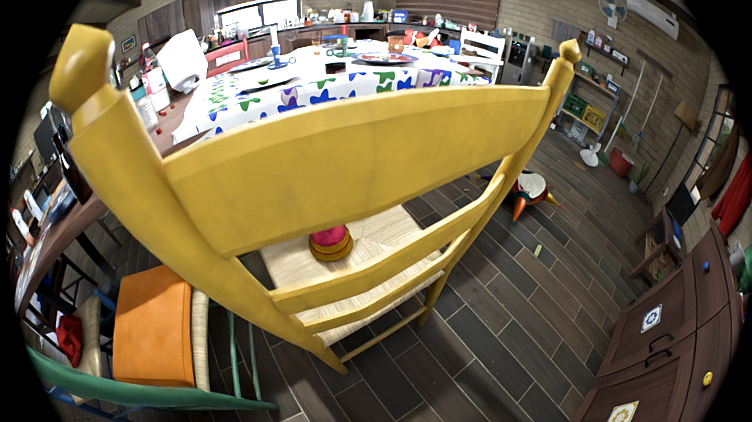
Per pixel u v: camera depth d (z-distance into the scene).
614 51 1.224
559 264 1.074
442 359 0.788
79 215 0.211
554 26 1.771
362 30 2.718
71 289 0.593
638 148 1.643
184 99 0.630
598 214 1.381
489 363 0.766
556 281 1.004
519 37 2.378
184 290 0.425
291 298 0.183
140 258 0.957
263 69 0.771
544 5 1.688
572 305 0.905
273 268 0.527
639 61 1.012
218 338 0.768
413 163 0.109
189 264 0.081
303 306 0.201
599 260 1.086
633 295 0.887
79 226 0.221
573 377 0.661
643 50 0.850
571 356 0.732
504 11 2.264
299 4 3.367
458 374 0.745
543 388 0.660
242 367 0.708
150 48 1.846
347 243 0.566
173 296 0.402
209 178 0.070
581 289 0.962
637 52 0.954
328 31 2.060
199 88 0.714
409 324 0.885
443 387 0.714
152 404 0.154
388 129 0.087
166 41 2.016
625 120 1.666
